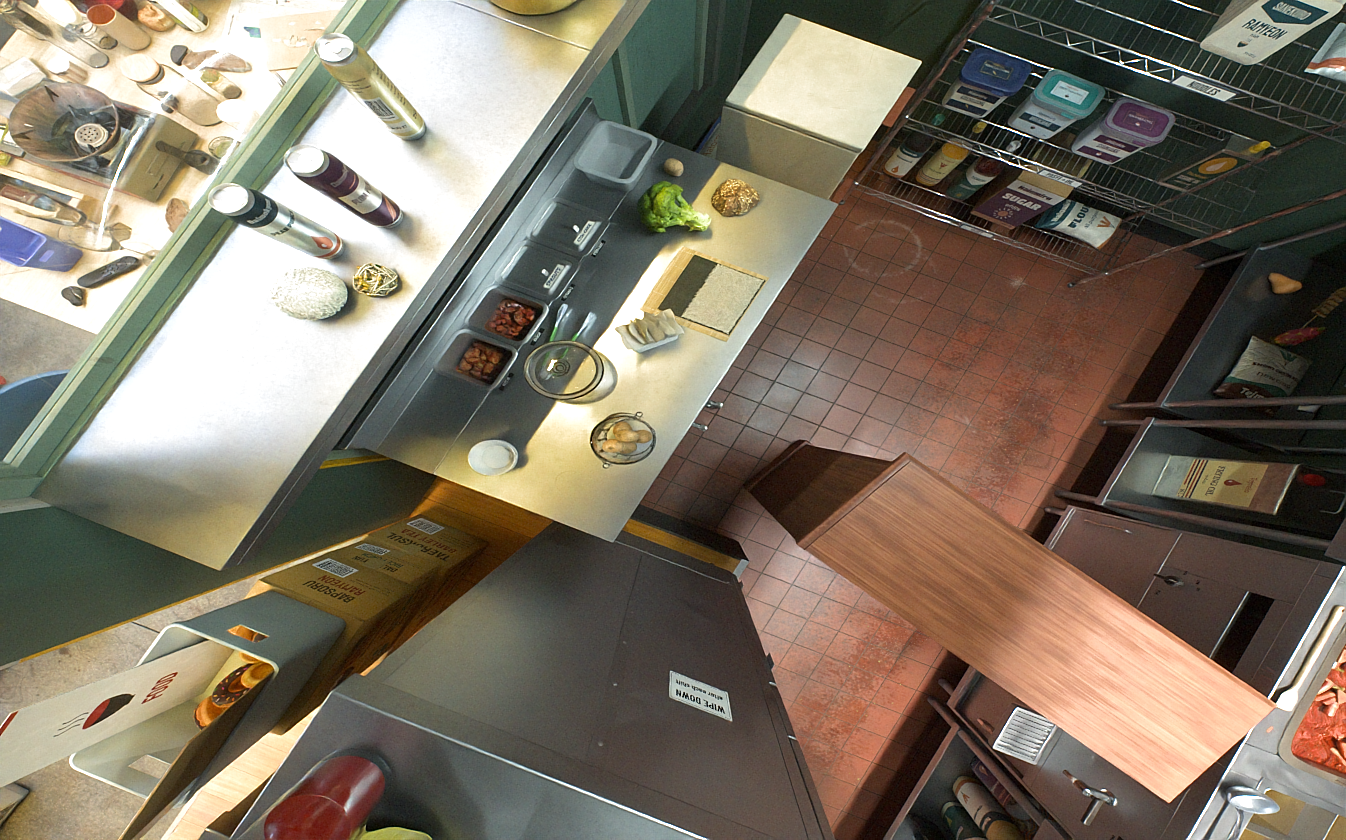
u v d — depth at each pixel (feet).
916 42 4.856
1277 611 3.524
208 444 1.870
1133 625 3.163
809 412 6.204
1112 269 5.652
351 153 1.940
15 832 5.901
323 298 1.796
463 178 1.934
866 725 5.966
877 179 5.819
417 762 1.592
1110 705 3.132
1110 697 3.135
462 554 4.735
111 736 2.743
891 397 6.214
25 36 3.940
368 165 1.937
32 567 1.972
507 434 3.344
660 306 3.384
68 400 1.811
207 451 1.868
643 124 4.963
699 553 5.258
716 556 5.256
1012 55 4.576
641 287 3.406
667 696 2.325
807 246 3.422
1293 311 5.547
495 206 2.018
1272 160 4.701
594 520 3.307
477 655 2.100
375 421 3.262
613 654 2.520
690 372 3.368
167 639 2.671
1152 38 4.052
